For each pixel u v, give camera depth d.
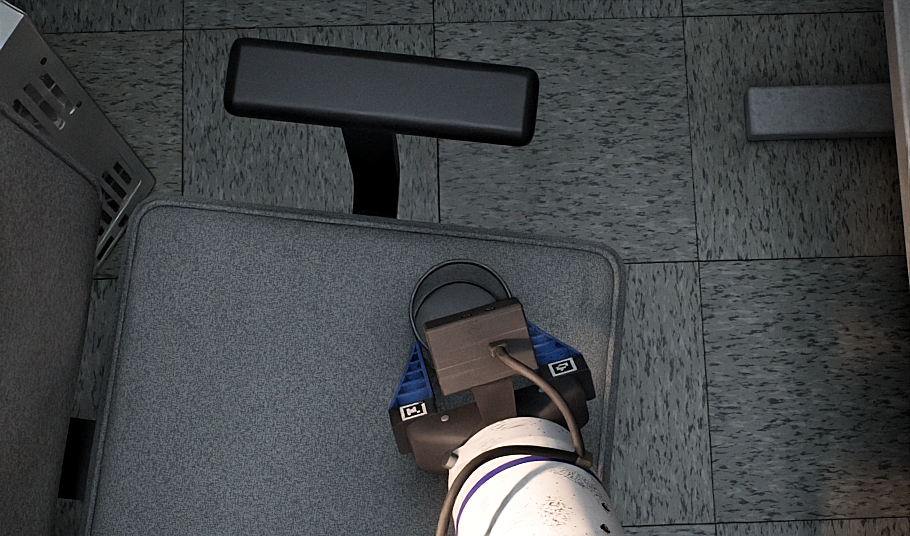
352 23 1.774
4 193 0.950
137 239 1.259
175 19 1.772
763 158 1.748
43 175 1.015
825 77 1.769
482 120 1.056
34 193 0.999
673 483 1.672
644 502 1.667
